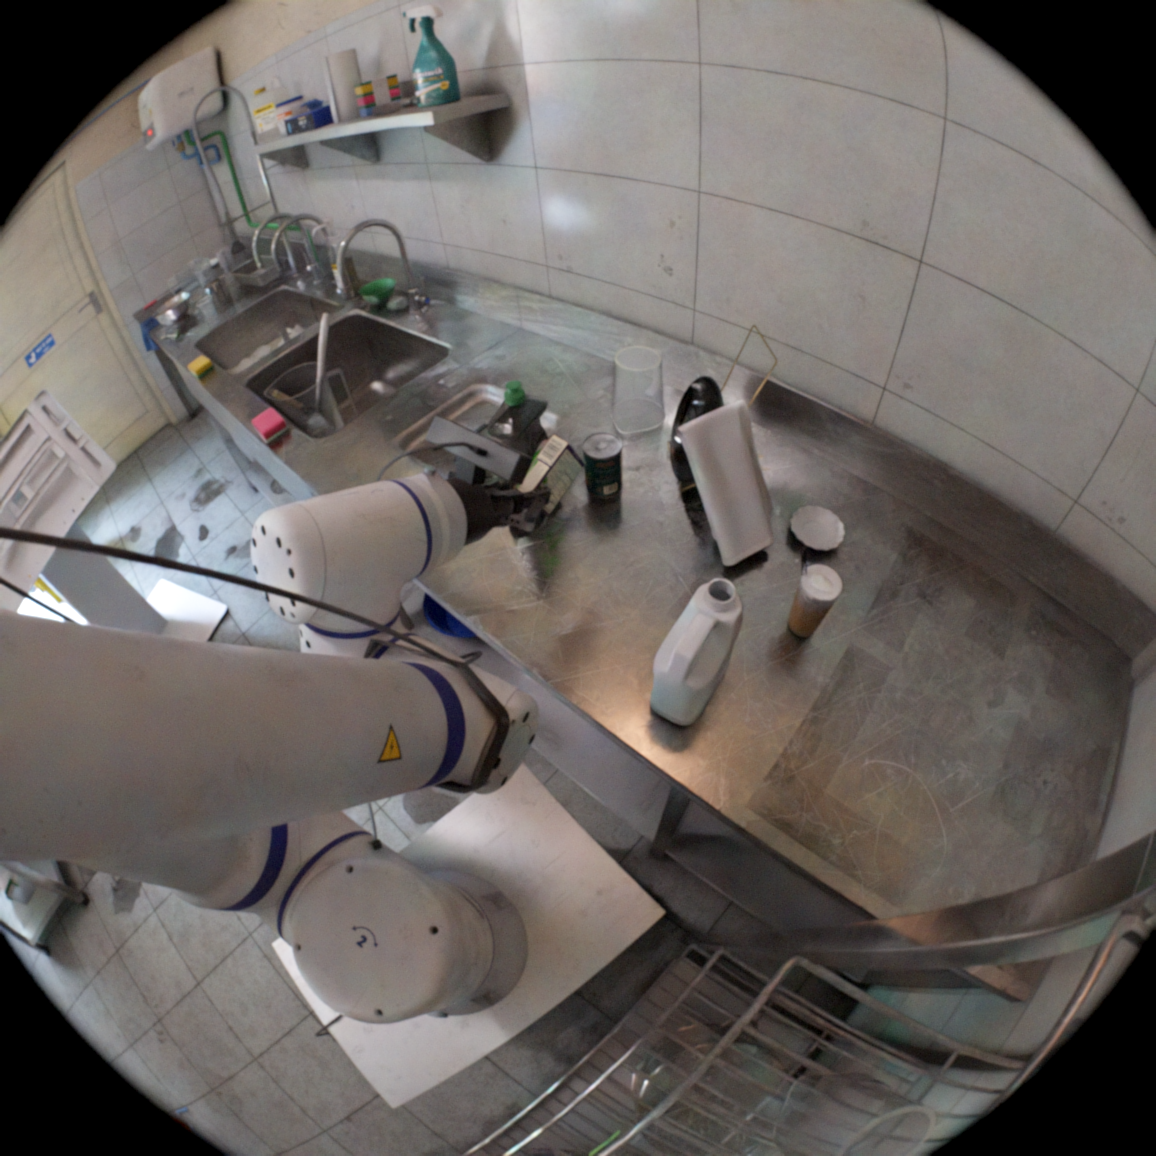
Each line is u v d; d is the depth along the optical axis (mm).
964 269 600
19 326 1610
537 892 656
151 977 1084
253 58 1119
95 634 162
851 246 709
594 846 688
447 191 1195
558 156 931
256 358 1886
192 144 1478
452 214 1249
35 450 1161
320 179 1478
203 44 1107
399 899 410
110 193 1607
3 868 932
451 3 706
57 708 124
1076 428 607
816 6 407
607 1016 1108
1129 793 551
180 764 171
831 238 723
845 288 771
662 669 657
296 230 1733
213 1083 878
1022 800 609
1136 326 415
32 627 131
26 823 101
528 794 736
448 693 394
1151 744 548
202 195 2099
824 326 850
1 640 111
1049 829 571
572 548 940
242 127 1502
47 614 2000
